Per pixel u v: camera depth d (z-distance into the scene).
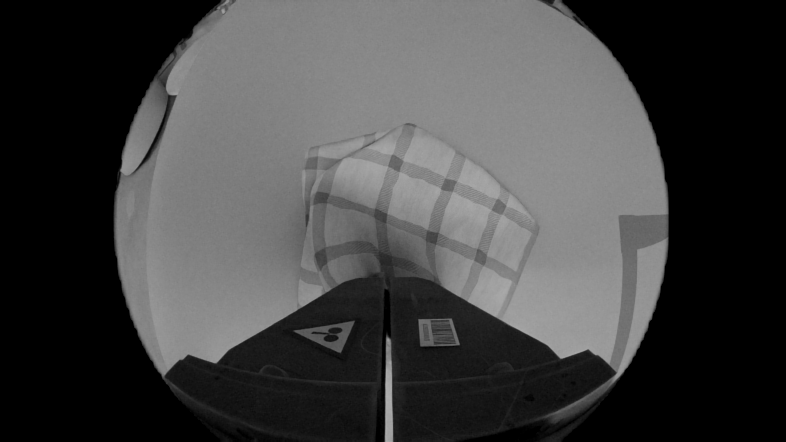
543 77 0.201
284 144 0.176
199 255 0.160
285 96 0.182
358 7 0.204
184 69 0.570
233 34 0.195
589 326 0.166
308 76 0.186
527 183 0.181
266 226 0.166
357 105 0.183
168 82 0.561
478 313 0.071
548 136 0.189
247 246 0.164
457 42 0.200
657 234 0.186
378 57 0.192
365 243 0.123
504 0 0.224
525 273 0.170
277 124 0.178
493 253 0.169
